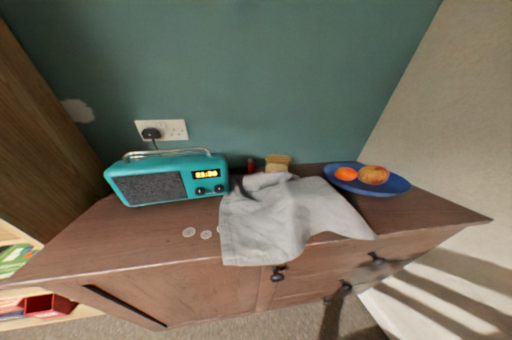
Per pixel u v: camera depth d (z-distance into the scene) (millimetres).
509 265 342
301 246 268
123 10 331
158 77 411
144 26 350
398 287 581
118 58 377
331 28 399
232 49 397
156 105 451
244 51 403
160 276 321
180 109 467
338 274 470
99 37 351
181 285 367
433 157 446
